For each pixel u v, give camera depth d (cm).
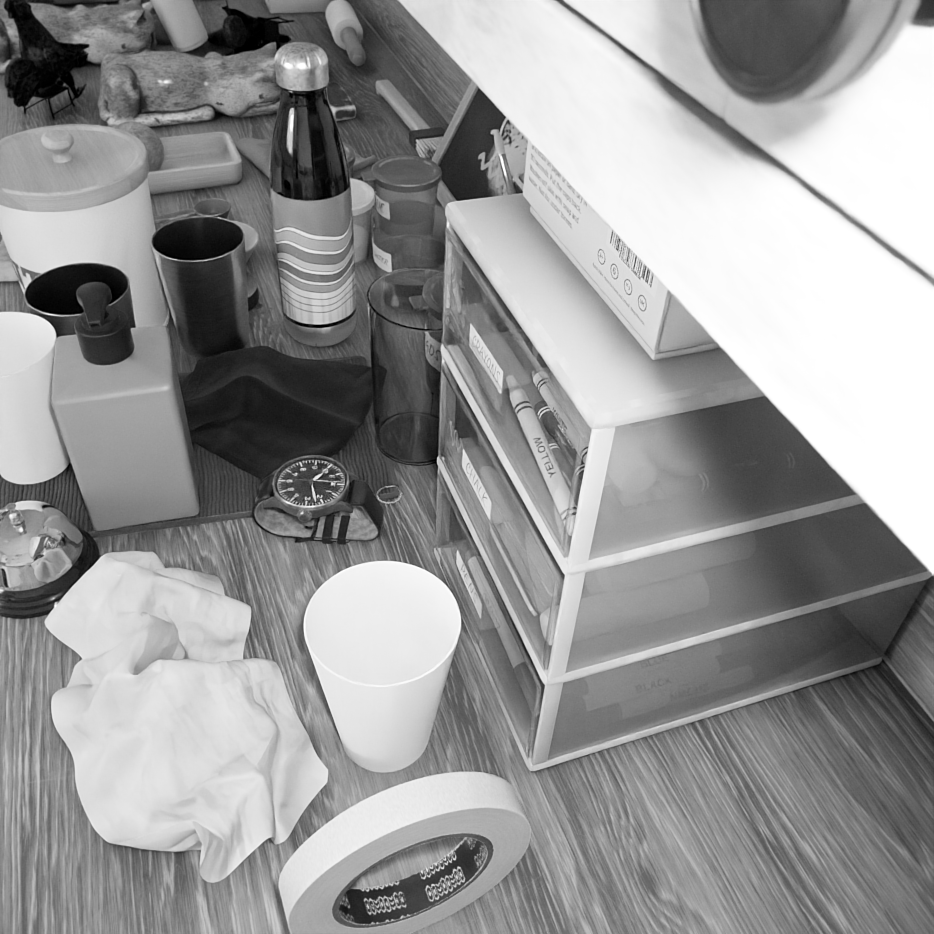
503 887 50.9
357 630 55.4
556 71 22.4
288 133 73.8
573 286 43.7
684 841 53.3
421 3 30.9
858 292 14.2
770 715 59.8
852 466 15.1
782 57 10.9
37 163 77.2
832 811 55.1
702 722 59.2
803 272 15.3
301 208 76.9
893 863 52.9
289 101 72.7
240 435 76.0
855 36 9.9
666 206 18.9
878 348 14.0
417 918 47.9
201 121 124.1
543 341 40.4
